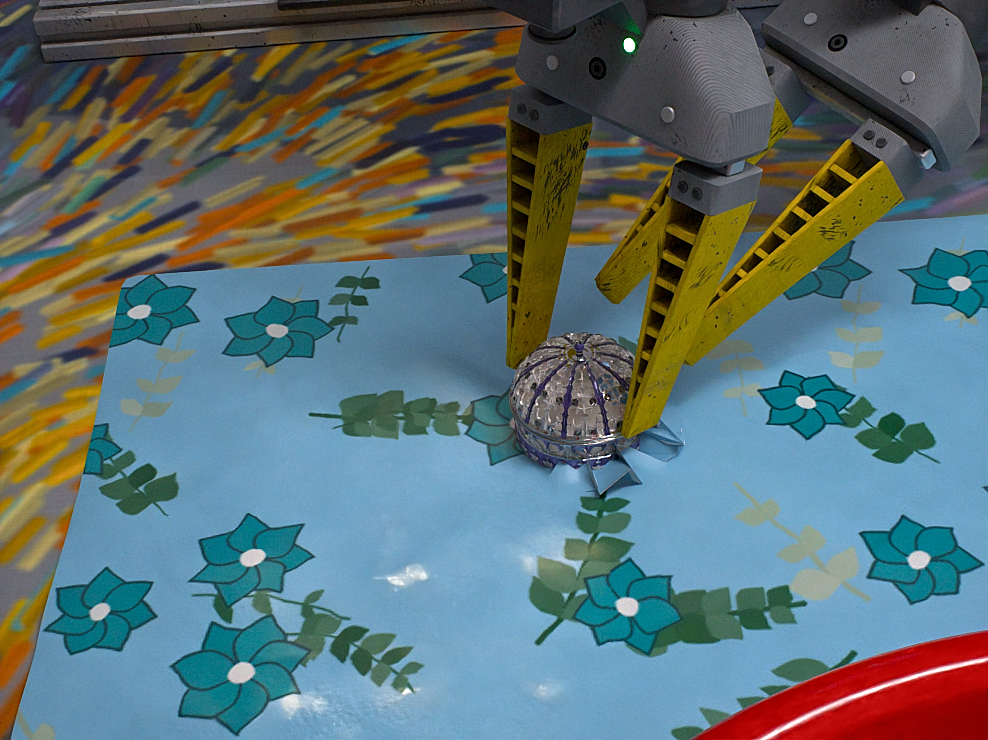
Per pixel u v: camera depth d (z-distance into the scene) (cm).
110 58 94.4
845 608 59.2
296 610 61.0
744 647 58.1
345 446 67.8
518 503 64.4
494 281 75.5
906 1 63.2
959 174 79.2
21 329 75.7
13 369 73.5
